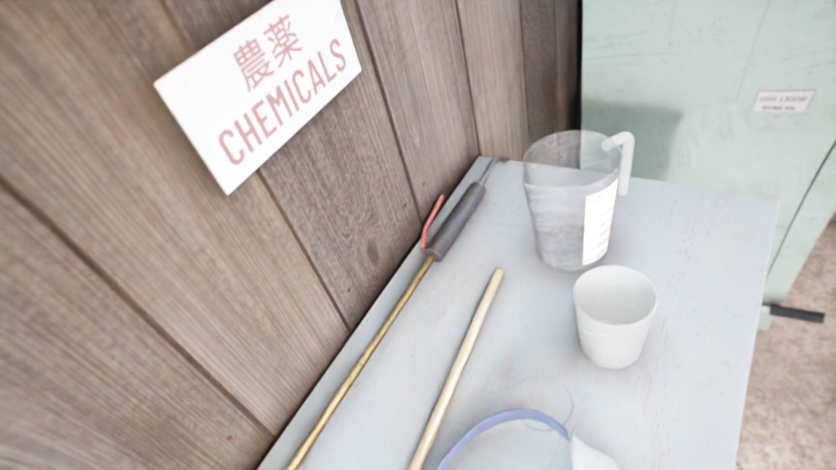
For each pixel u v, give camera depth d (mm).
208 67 360
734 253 551
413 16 584
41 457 346
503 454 463
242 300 457
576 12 1071
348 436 513
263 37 393
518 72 882
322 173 514
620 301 545
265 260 469
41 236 307
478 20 716
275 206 467
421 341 572
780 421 1194
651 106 1034
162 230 377
